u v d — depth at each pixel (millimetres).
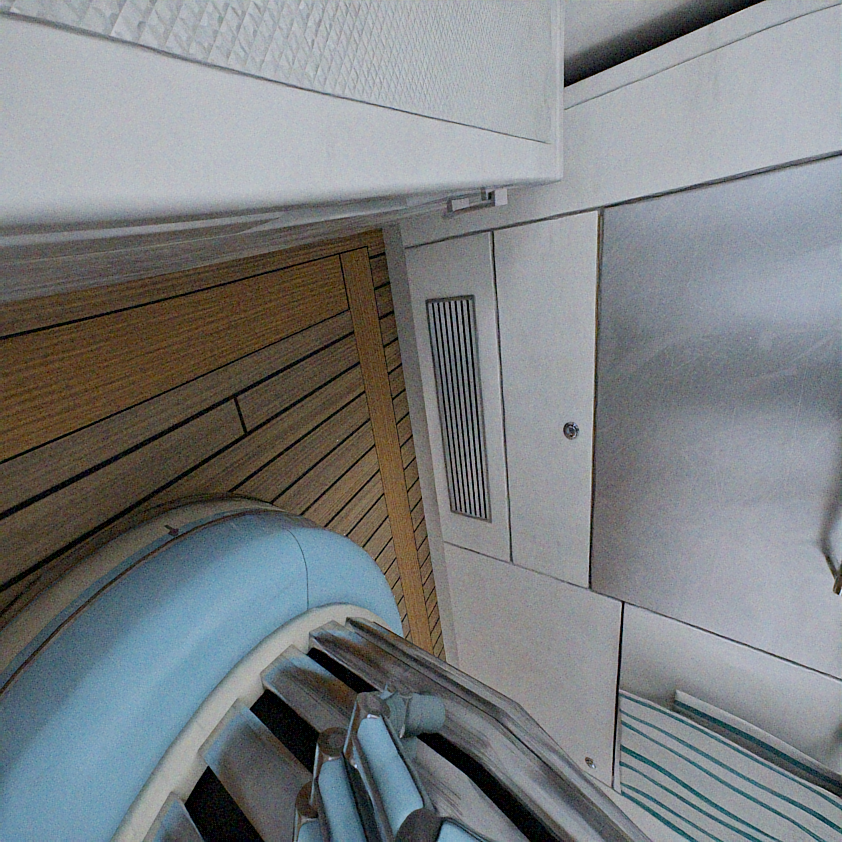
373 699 144
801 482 482
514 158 308
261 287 536
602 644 749
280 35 117
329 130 138
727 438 509
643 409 556
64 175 79
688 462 546
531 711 950
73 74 79
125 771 232
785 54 375
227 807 240
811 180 393
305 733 266
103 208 85
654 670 701
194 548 328
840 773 580
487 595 894
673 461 557
